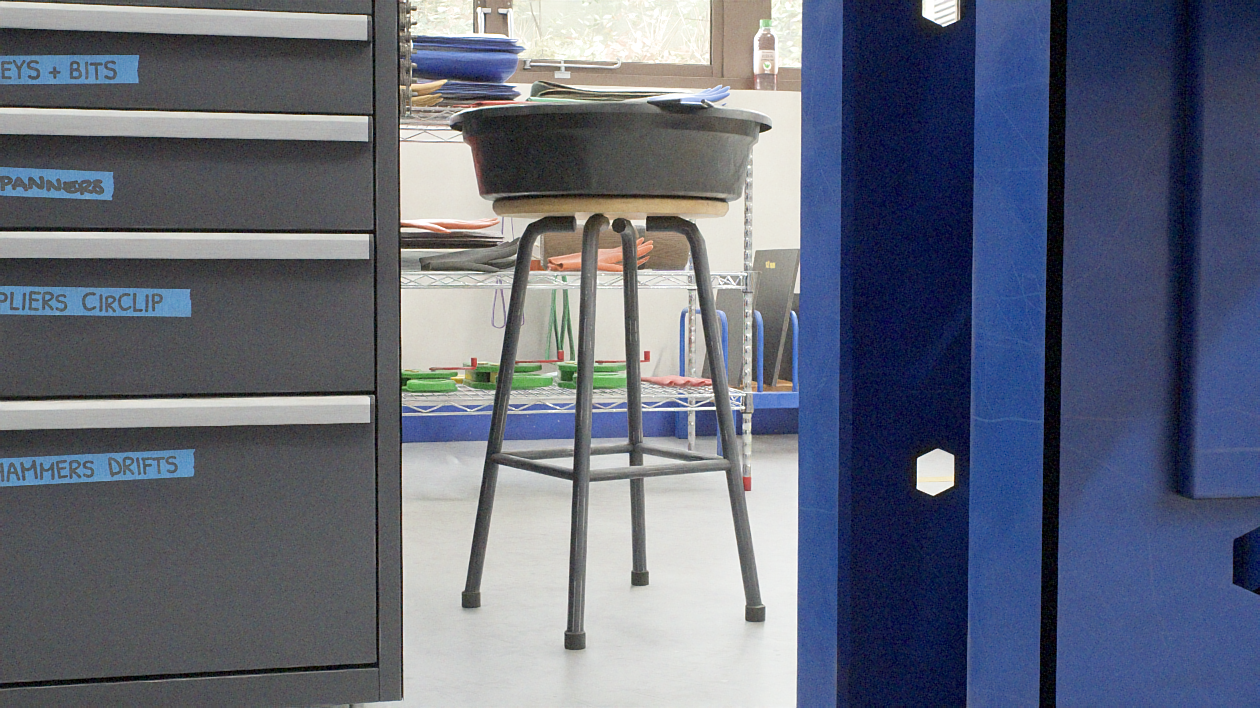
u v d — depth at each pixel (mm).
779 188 4422
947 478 3508
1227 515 173
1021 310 172
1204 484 168
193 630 1374
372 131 1362
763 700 1695
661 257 3461
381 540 1408
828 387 232
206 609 1376
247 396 1378
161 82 1344
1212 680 173
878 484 249
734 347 4040
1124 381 169
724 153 1980
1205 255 167
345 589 1403
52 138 1326
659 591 2270
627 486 3372
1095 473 169
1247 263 168
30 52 1319
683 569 2437
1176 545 171
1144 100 168
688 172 1944
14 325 1327
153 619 1366
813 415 238
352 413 1371
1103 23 166
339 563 1400
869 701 250
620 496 3222
